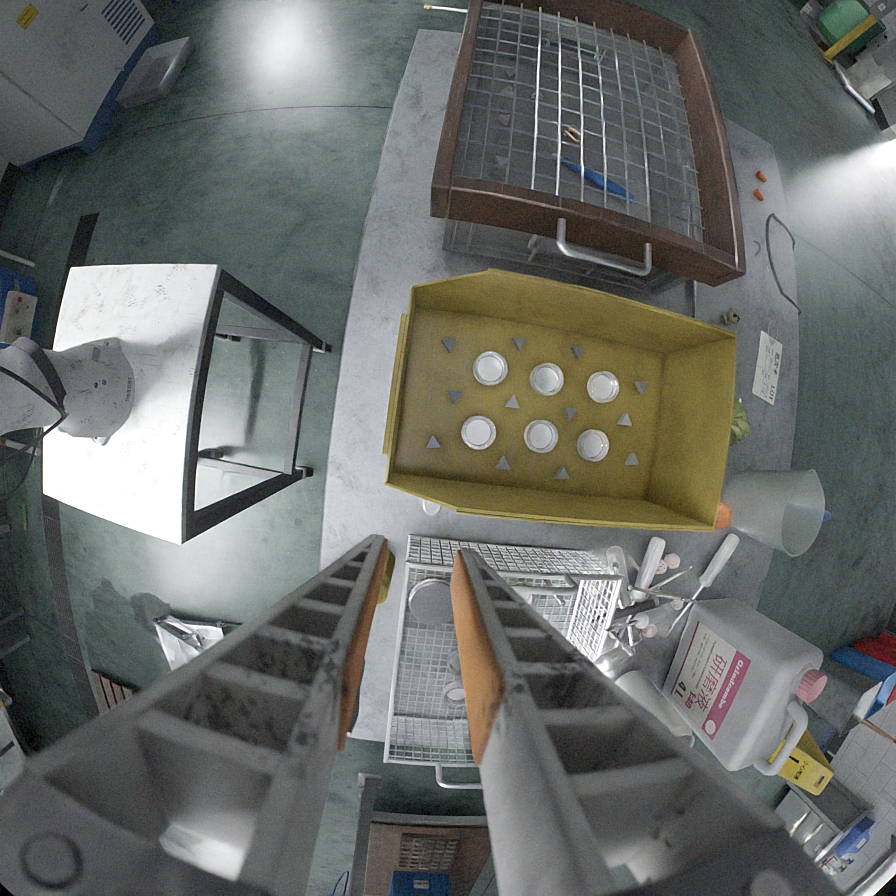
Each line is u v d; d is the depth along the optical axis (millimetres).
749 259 494
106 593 1290
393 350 474
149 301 510
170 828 1364
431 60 454
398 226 467
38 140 905
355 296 469
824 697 1244
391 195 464
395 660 390
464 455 480
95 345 452
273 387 1297
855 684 1099
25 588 1257
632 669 513
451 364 474
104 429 487
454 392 466
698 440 398
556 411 483
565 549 491
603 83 454
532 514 340
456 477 481
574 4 312
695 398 411
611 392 483
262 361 1291
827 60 1353
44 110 736
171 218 1238
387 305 471
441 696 494
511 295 377
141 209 1224
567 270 465
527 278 329
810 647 315
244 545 1316
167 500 527
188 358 519
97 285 501
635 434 490
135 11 844
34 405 318
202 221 1248
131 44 982
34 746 1196
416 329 470
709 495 364
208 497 1301
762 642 353
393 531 484
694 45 295
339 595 71
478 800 1426
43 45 503
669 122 387
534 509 363
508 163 342
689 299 491
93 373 429
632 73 411
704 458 382
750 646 362
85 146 1108
